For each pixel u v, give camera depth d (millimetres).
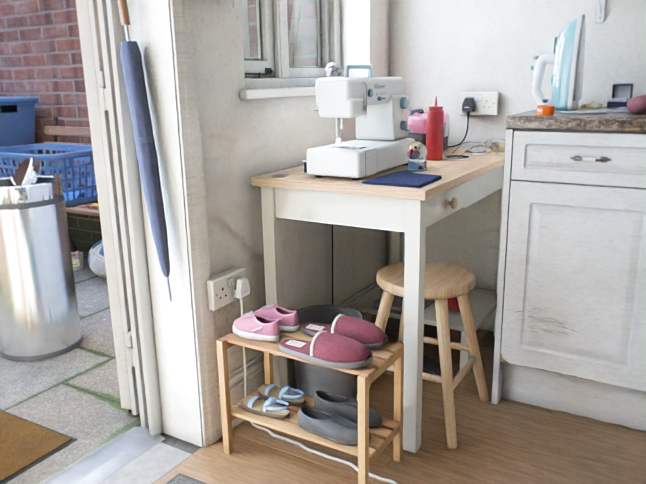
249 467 1682
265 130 1868
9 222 2225
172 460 1721
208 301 1704
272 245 1826
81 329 2654
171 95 1538
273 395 1785
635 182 1628
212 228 1711
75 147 3360
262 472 1660
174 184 1602
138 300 1721
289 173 1838
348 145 1793
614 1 2076
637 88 2098
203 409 1752
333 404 1677
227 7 1661
